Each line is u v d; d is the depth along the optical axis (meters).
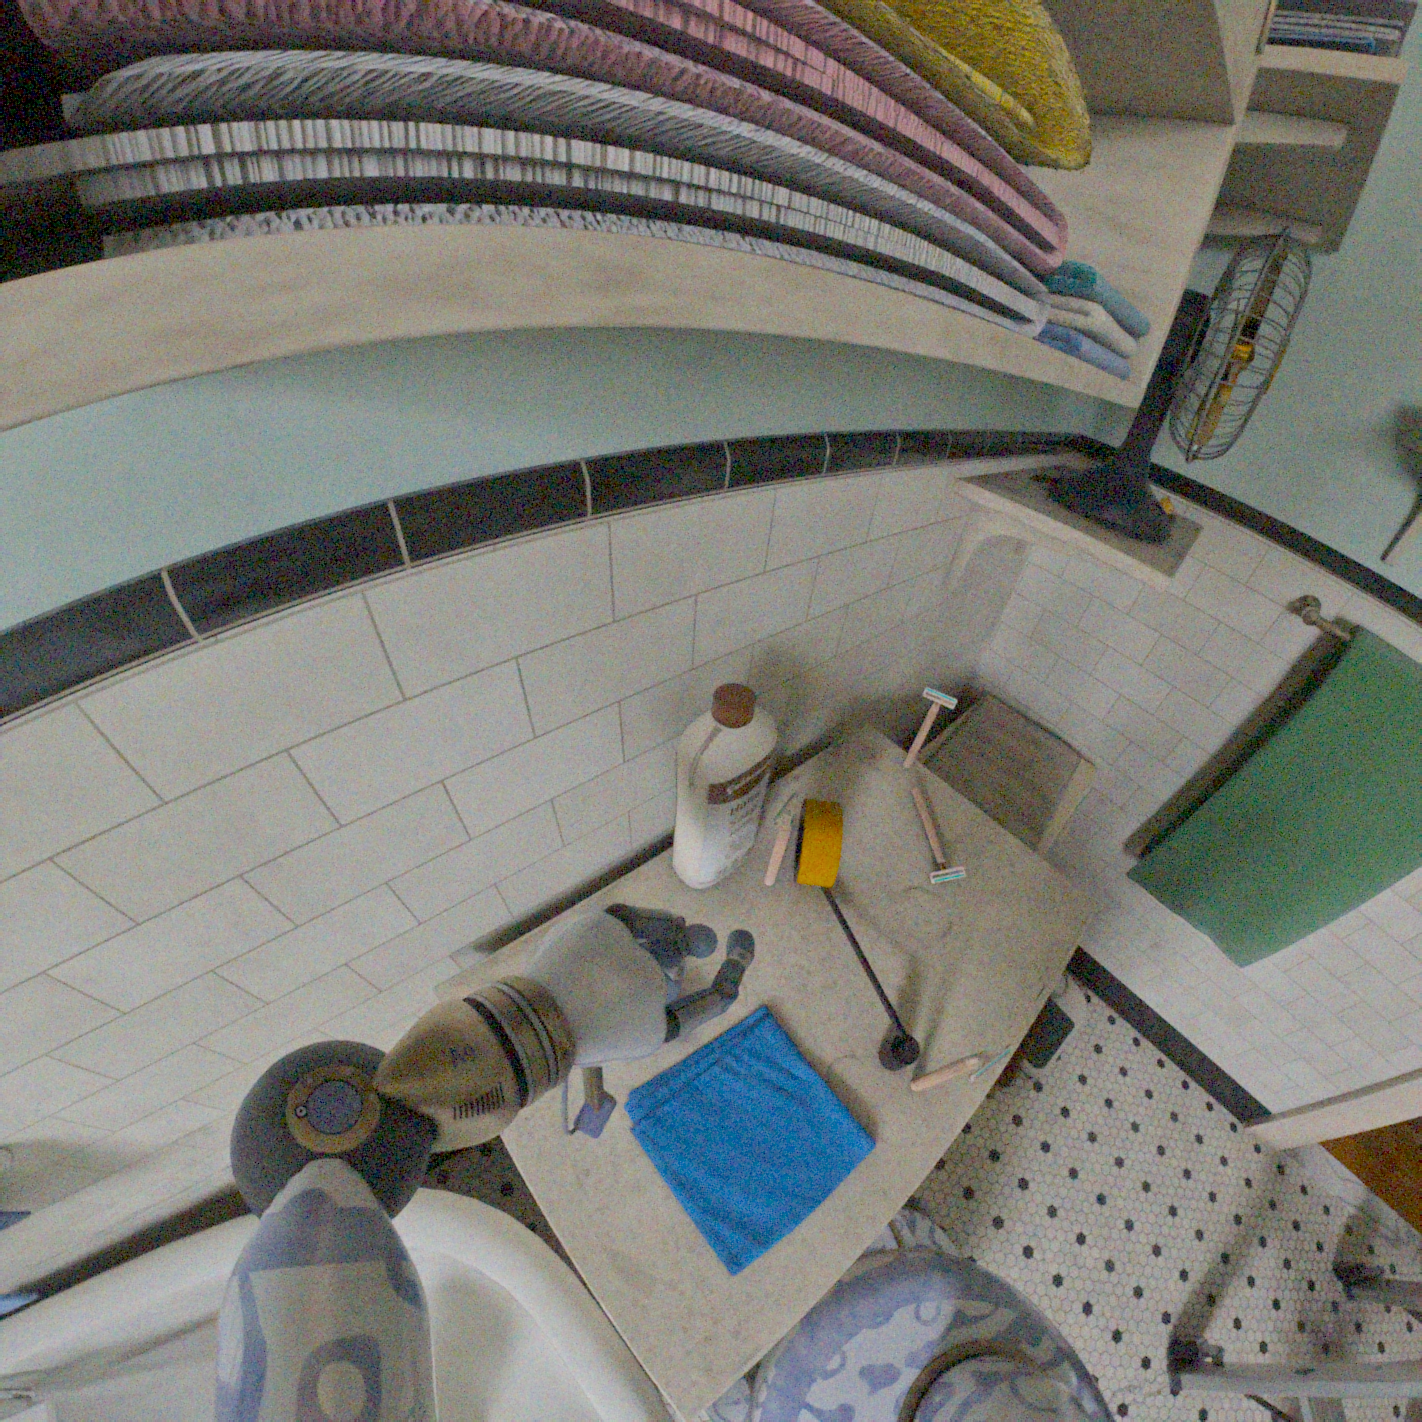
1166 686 0.833
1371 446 0.442
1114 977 1.123
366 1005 0.415
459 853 0.392
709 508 0.360
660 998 0.237
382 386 0.186
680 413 0.296
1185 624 0.767
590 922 0.251
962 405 0.490
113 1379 0.268
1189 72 0.146
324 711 0.252
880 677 0.774
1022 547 0.866
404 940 0.403
